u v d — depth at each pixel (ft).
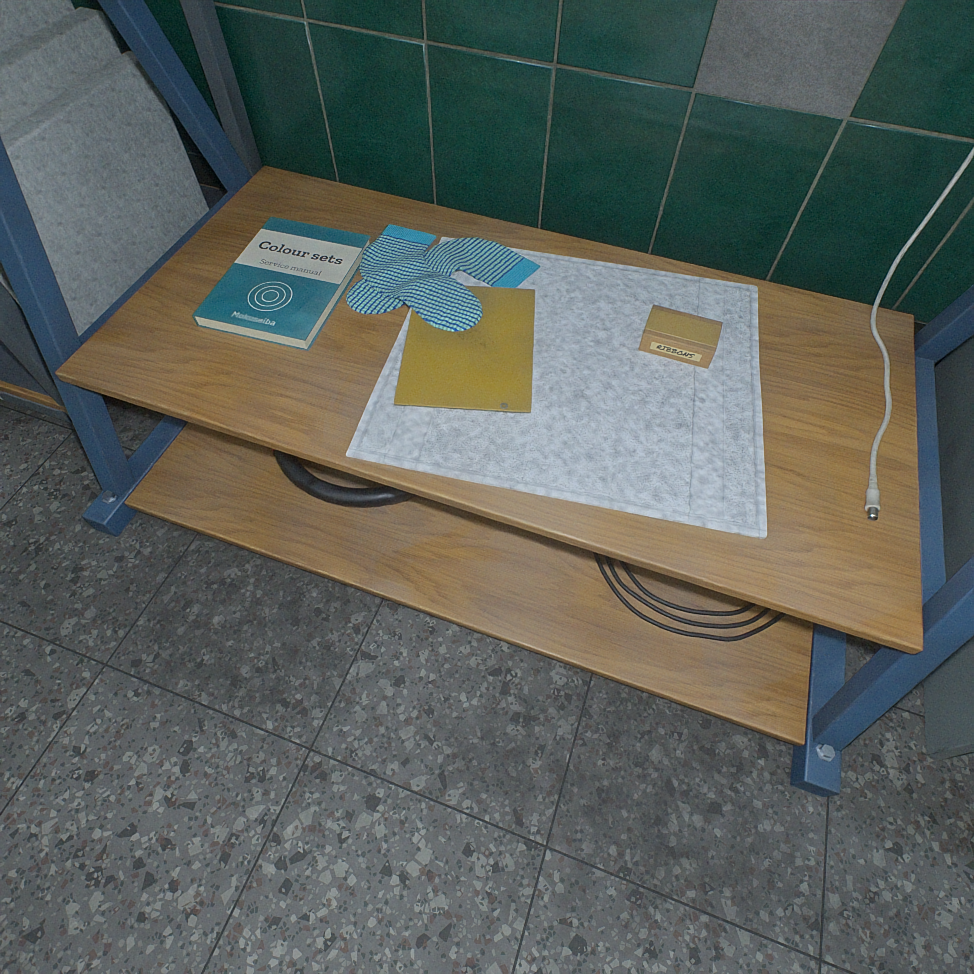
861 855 2.253
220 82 3.335
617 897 2.173
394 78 3.147
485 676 2.588
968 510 2.657
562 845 2.257
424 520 2.844
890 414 2.258
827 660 2.512
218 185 4.140
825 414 2.273
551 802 2.333
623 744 2.449
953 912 2.162
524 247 2.784
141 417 3.317
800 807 2.336
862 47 2.418
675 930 2.123
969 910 2.166
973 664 2.330
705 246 3.293
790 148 2.779
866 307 2.596
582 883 2.194
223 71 3.305
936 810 2.337
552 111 3.009
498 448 2.149
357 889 2.175
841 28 2.394
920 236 2.887
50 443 3.214
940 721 2.415
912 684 1.975
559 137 3.098
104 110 3.017
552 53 2.804
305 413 2.242
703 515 2.012
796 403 2.300
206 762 2.392
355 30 3.029
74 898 2.149
